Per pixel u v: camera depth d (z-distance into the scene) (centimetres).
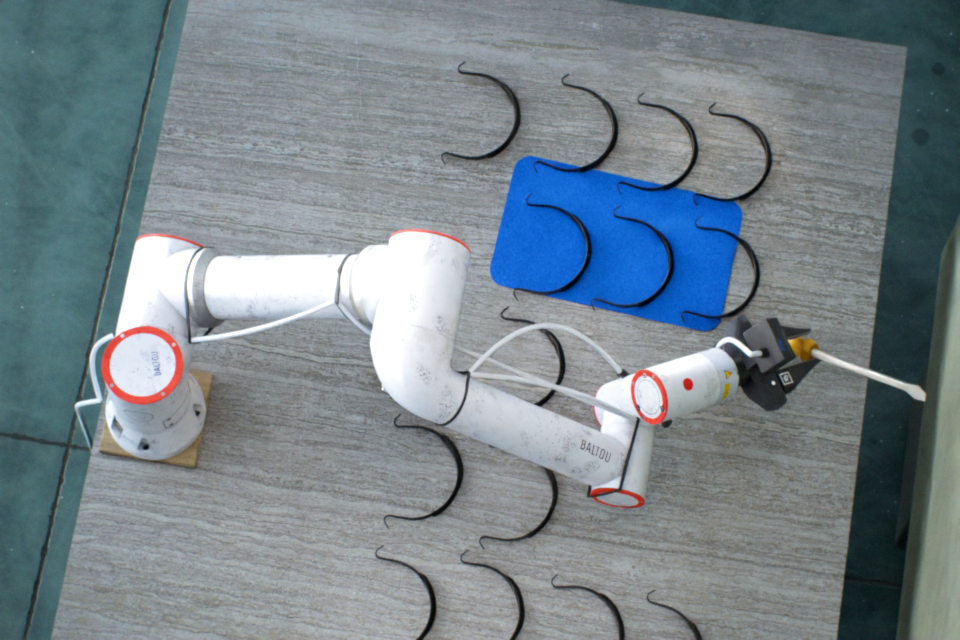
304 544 415.3
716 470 420.1
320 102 439.4
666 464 420.3
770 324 402.3
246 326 426.7
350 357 425.3
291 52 442.3
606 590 413.6
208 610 411.7
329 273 394.0
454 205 433.9
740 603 413.3
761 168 436.8
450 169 435.9
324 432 421.2
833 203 435.0
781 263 431.5
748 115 439.8
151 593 412.4
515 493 418.4
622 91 440.8
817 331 427.8
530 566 414.7
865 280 430.8
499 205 434.0
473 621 411.8
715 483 419.4
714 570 414.9
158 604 411.9
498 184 435.2
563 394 423.8
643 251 431.5
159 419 406.4
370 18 444.5
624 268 430.5
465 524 416.7
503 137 437.9
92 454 419.5
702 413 423.1
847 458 421.1
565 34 444.0
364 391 423.5
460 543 415.7
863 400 424.2
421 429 421.6
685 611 412.7
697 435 421.9
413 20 444.5
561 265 430.5
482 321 427.6
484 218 433.3
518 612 412.1
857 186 436.0
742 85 441.5
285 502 417.4
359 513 417.0
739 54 443.3
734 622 412.3
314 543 415.4
